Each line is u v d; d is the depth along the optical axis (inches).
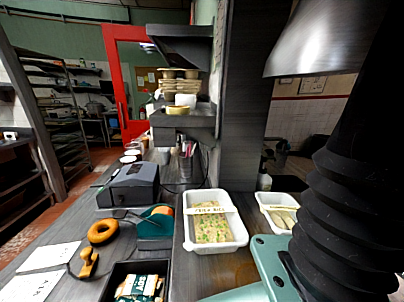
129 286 18.26
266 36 19.10
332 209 2.95
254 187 26.30
